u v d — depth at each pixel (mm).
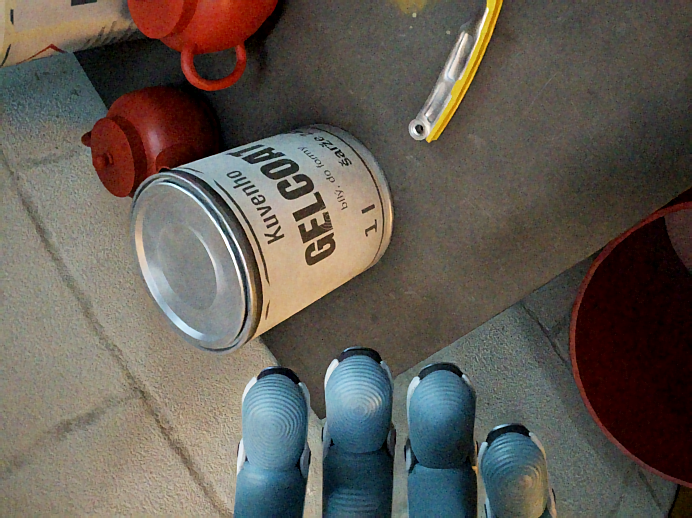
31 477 391
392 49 359
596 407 712
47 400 427
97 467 423
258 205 324
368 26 363
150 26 361
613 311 813
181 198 327
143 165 436
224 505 463
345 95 394
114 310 495
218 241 320
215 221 309
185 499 449
